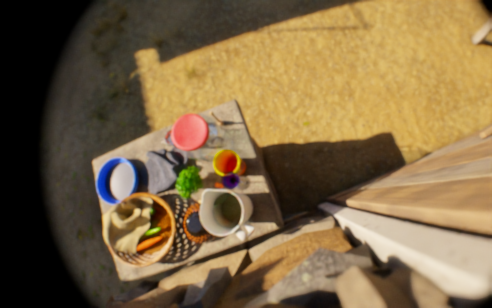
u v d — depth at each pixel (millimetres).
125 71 1522
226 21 1556
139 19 1612
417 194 399
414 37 1471
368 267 337
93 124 1455
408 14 1510
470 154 559
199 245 738
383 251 338
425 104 1375
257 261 526
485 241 178
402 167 1177
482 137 746
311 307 283
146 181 782
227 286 538
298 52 1480
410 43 1463
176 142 587
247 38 1518
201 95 1451
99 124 1452
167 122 1427
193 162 792
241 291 432
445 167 549
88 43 1607
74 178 1387
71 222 1328
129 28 1555
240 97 1436
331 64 1453
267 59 1479
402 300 194
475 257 164
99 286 1241
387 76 1421
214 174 781
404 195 442
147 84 1489
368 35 1485
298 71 1453
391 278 256
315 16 1531
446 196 301
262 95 1432
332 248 441
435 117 1357
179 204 766
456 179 376
